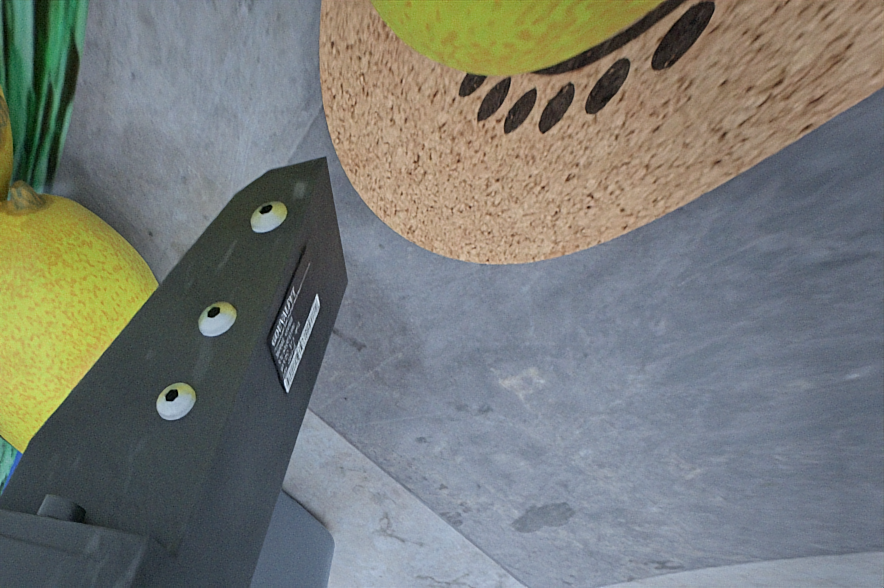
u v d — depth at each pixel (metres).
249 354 0.071
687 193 0.118
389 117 0.121
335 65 0.119
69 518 0.065
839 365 0.143
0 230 0.137
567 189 0.120
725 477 0.165
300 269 0.081
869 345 0.140
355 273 0.158
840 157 0.122
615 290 0.139
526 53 0.075
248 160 0.146
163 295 0.085
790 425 0.153
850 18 0.107
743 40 0.108
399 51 0.114
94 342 0.140
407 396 0.181
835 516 0.168
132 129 0.152
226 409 0.068
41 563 0.060
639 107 0.112
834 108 0.111
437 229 0.133
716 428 0.156
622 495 0.179
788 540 0.176
